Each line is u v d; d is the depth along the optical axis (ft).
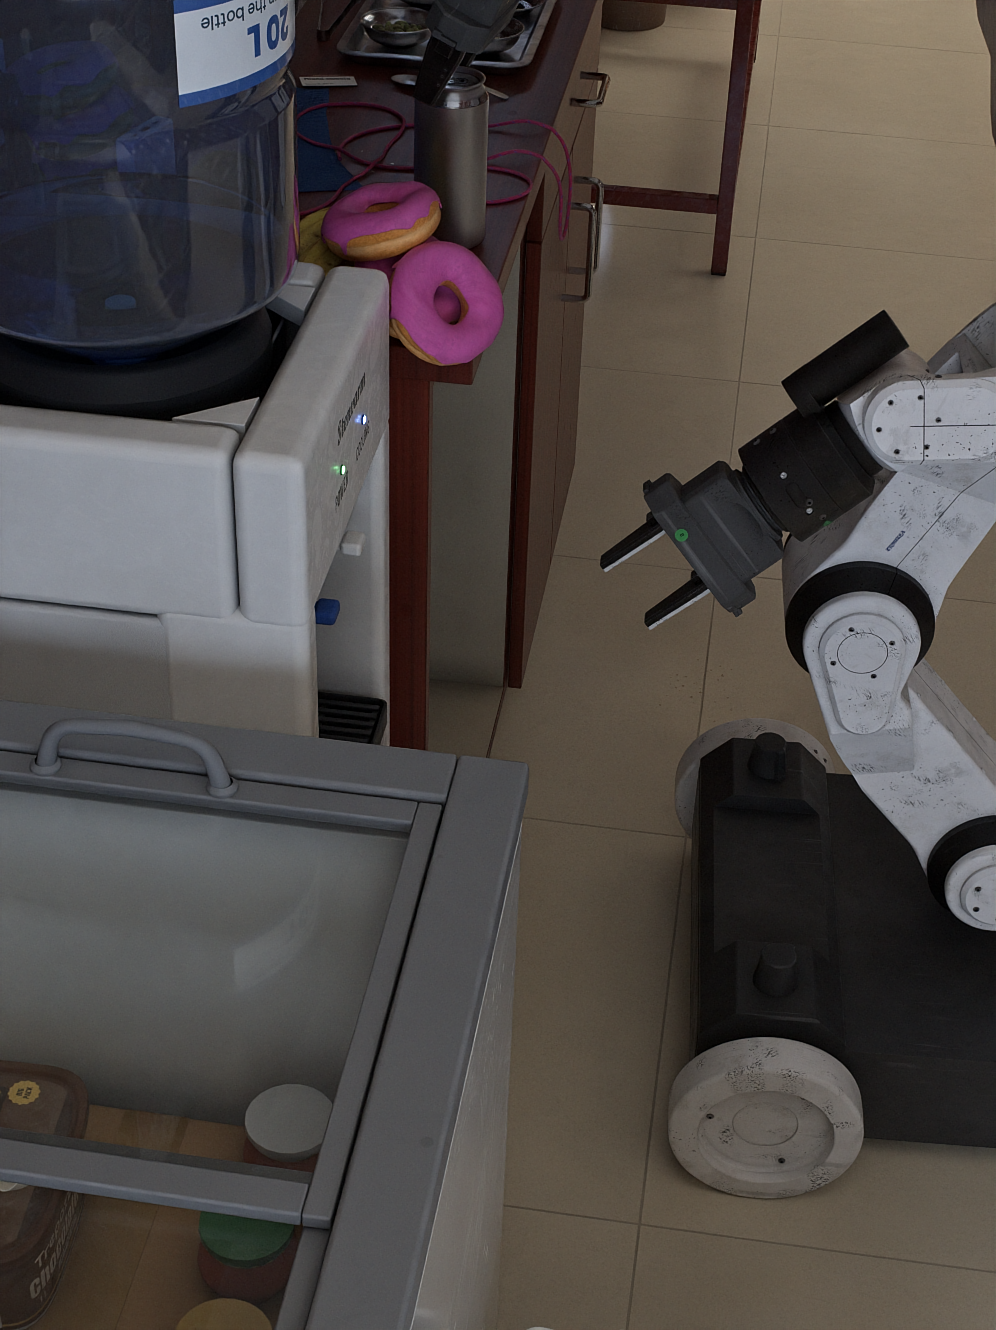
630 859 8.381
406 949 4.094
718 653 9.572
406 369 5.660
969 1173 7.095
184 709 4.994
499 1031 4.450
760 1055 6.640
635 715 9.167
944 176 14.326
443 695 8.712
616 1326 6.546
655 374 11.790
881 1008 6.961
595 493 10.702
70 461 4.616
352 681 6.033
